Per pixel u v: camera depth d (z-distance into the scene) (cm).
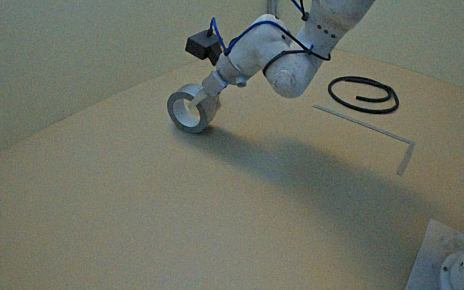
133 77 91.3
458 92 86.8
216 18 109.4
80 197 50.6
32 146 65.0
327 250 40.9
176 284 36.9
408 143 62.4
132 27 83.3
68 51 70.2
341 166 56.9
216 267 39.3
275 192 51.6
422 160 57.2
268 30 43.8
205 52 52.4
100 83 82.4
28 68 62.8
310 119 72.1
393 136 64.8
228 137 66.3
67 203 49.2
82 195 51.1
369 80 91.0
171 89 88.8
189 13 98.2
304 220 46.0
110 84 85.4
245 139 65.5
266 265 39.4
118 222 46.0
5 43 55.4
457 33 83.1
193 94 61.7
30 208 47.5
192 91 62.3
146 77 95.4
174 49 100.0
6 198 49.3
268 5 129.9
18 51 59.0
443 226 41.2
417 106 77.7
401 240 41.0
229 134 67.3
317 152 60.9
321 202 49.2
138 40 87.0
